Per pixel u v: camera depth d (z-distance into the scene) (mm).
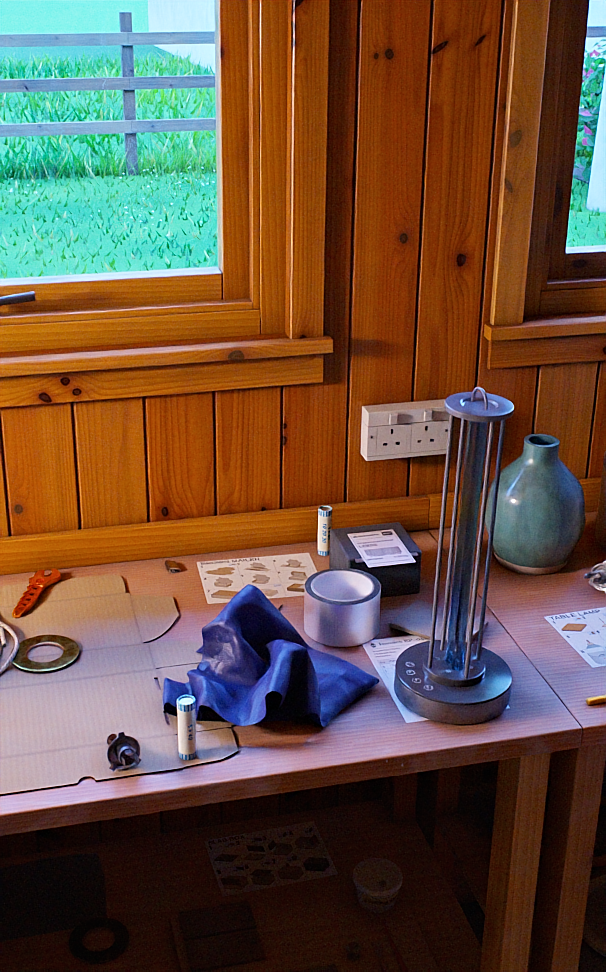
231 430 2053
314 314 1995
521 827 1759
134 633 1868
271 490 2113
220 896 2163
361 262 1993
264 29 1837
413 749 1617
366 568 1946
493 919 1869
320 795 2392
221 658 1755
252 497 2110
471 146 1962
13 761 1584
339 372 2058
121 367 1933
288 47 1848
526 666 1798
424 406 2091
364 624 1836
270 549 2125
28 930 2087
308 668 1668
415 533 2183
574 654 1828
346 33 1848
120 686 1739
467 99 1932
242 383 2011
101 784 1548
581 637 1870
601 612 1938
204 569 2057
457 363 2104
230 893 2169
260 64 1856
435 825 2373
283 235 1966
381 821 2345
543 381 2157
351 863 2241
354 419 2098
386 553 1949
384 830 2322
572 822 1779
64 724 1657
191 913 2100
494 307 2067
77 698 1712
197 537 2093
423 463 2164
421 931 2092
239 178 1944
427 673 1702
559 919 1849
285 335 2017
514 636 1873
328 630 1834
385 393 2094
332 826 2332
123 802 1530
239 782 1561
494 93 1938
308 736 1641
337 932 2072
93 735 1635
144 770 1569
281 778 1574
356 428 2106
